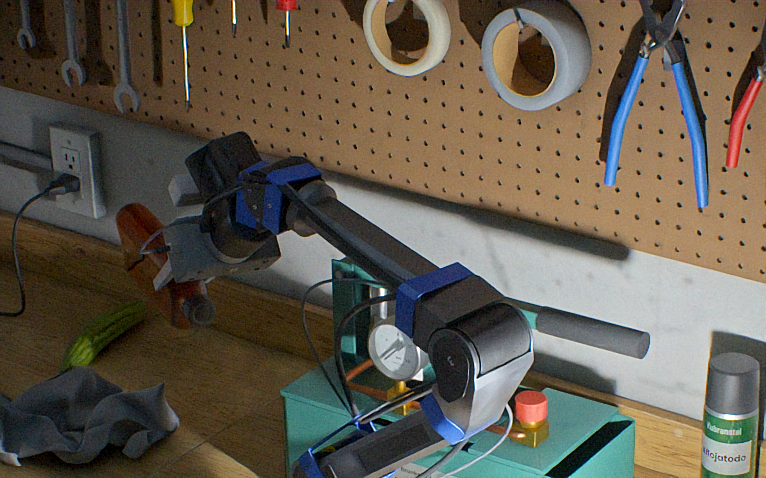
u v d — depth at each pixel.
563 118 2.297
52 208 2.869
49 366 2.651
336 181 2.548
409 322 1.935
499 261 2.446
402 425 2.021
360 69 2.439
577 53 2.213
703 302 2.300
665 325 2.342
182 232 2.147
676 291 2.316
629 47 2.214
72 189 2.779
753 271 2.228
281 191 2.012
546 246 2.398
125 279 2.803
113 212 2.800
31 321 2.768
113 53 2.665
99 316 2.779
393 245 1.986
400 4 2.369
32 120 2.826
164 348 2.693
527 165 2.350
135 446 2.416
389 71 2.420
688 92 2.155
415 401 2.242
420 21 2.362
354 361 2.358
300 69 2.492
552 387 2.442
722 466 2.246
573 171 2.316
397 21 2.381
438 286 1.933
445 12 2.309
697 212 2.242
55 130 2.776
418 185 2.453
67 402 2.470
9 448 2.443
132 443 2.414
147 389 2.439
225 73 2.565
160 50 2.615
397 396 2.119
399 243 1.990
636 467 2.407
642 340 2.145
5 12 2.753
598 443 2.287
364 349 2.386
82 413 2.500
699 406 2.356
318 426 2.290
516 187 2.371
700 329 2.316
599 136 2.279
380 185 2.509
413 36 2.376
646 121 2.236
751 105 2.118
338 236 1.960
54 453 2.451
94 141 2.756
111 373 2.632
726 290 2.277
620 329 2.155
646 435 2.387
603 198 2.306
